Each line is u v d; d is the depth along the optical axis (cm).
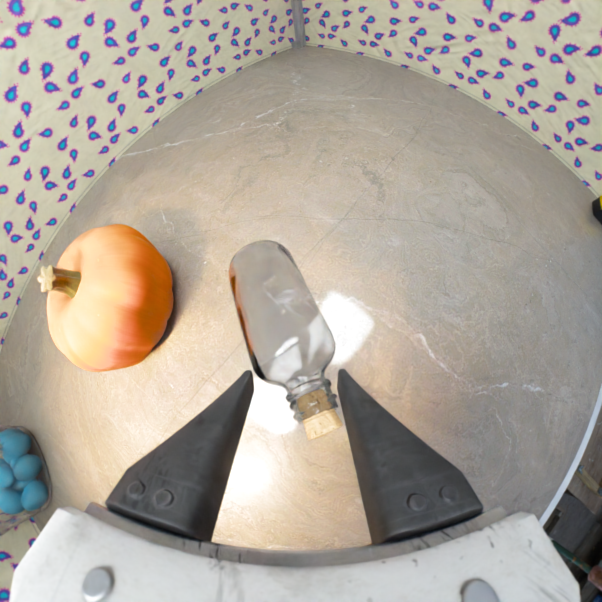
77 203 43.8
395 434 5.8
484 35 23.1
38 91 17.3
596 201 27.6
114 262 20.3
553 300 26.0
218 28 35.8
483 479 21.0
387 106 40.4
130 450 26.8
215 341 30.1
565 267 26.9
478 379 25.2
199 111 46.7
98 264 19.2
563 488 16.8
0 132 15.7
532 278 27.5
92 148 38.0
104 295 19.2
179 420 27.7
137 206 38.9
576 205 29.8
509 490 19.4
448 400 25.1
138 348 24.5
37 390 31.1
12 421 29.6
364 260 31.0
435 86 43.3
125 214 38.9
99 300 18.9
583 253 26.9
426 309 28.4
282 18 43.4
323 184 35.0
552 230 29.0
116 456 26.6
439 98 41.2
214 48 40.9
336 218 33.0
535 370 23.9
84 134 33.5
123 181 42.4
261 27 42.9
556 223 29.3
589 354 22.1
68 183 38.0
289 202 34.6
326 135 38.4
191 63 40.7
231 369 28.9
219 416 6.9
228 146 40.2
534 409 22.3
